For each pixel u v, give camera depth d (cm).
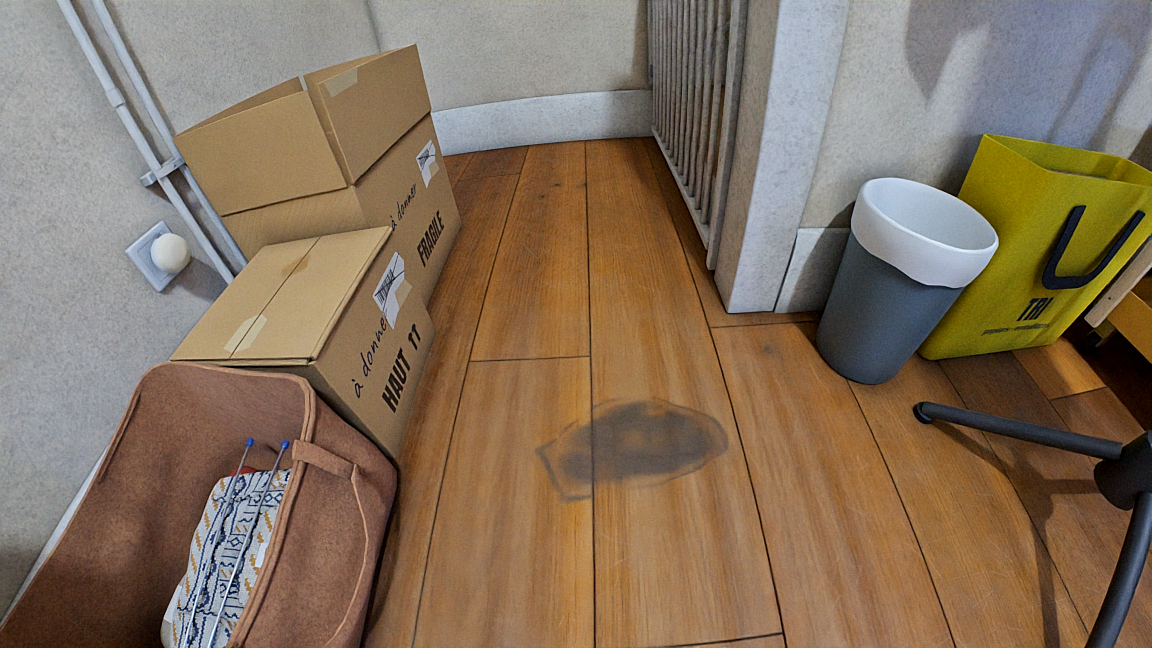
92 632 22.5
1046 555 30.3
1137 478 21.1
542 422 55.5
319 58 82.4
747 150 50.8
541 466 50.6
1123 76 30.4
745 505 43.9
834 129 44.6
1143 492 20.4
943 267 35.4
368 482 40.4
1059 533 31.4
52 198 29.1
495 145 137.2
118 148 37.4
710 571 38.9
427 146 76.9
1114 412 40.0
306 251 52.8
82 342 33.5
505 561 41.8
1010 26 30.9
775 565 38.2
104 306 36.9
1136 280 36.7
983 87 37.1
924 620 30.1
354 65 69.7
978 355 54.0
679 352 62.5
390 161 61.8
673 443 51.1
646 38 111.7
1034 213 33.3
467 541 43.7
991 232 36.1
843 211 53.3
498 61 117.3
